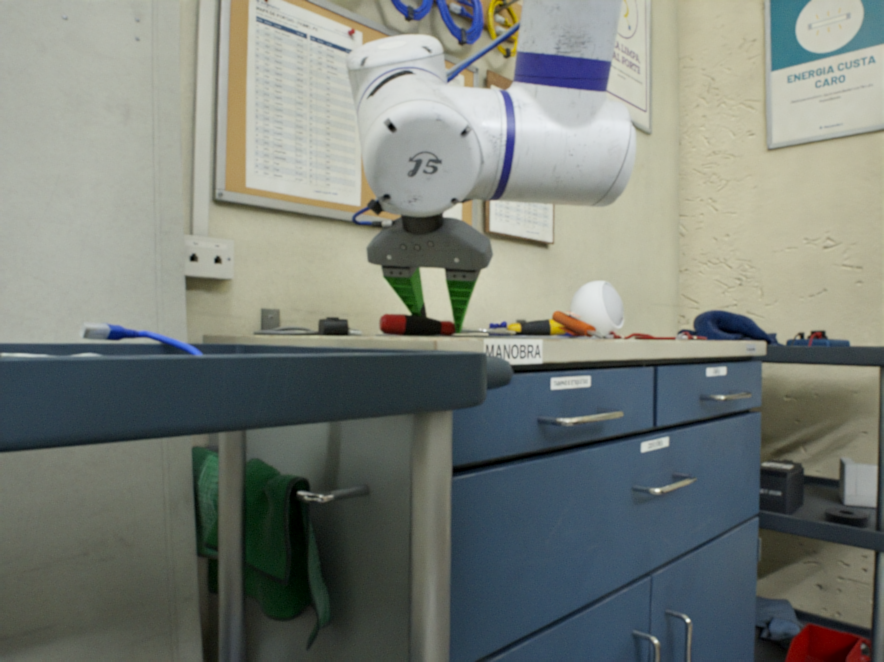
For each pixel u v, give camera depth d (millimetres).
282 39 957
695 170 1876
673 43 1889
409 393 346
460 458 576
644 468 815
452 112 509
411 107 502
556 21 522
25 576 582
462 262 753
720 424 984
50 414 225
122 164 690
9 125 615
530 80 550
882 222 1531
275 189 953
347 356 317
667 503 861
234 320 921
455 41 1235
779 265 1705
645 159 1766
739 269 1783
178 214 728
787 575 1677
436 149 519
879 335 1534
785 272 1694
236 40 905
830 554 1604
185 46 864
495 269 1322
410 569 396
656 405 840
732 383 1017
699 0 1866
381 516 607
